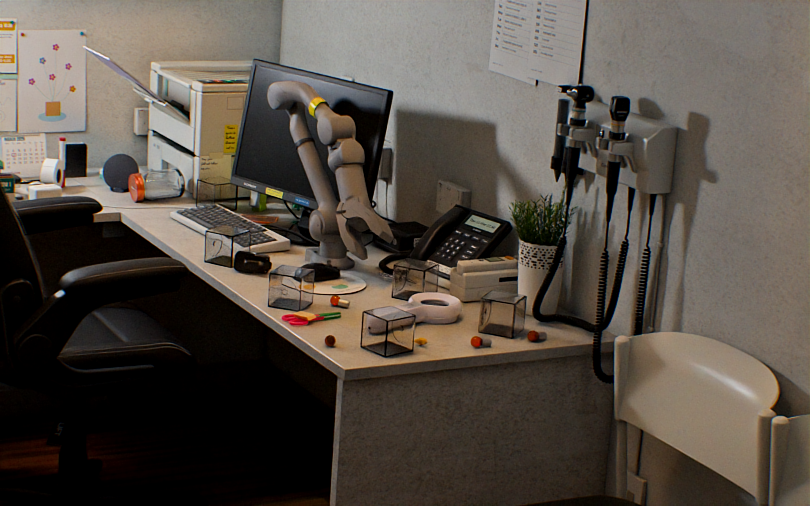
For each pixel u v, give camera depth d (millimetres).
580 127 3656
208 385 5357
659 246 3594
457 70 4291
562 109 3826
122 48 4964
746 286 3372
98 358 3937
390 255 4226
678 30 3511
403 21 4519
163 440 4987
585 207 3838
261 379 5441
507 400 3649
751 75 3322
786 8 3225
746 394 3297
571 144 3674
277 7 5161
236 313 5352
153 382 3961
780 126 3258
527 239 3823
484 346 3623
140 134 5019
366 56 4713
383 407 3504
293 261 4169
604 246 3783
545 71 3935
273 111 4445
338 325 3695
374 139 4197
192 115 4665
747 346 3381
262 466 4847
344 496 3513
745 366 3345
